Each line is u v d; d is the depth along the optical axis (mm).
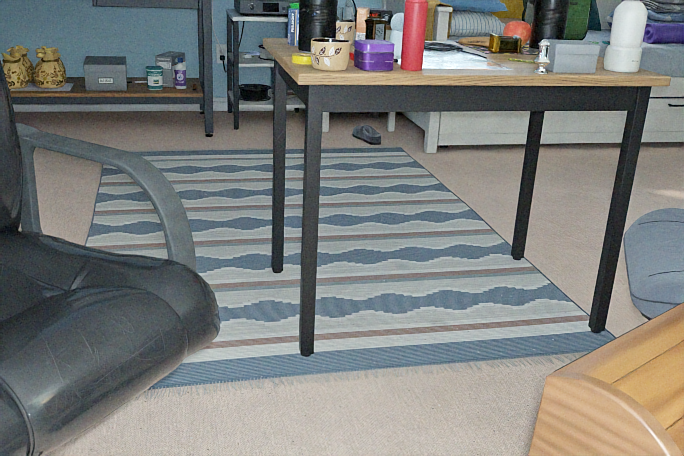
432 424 1713
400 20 1813
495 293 2366
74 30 4309
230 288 2313
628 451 733
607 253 2059
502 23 4132
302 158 3716
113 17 4332
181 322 1055
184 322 1074
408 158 3805
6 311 1077
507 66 1899
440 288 2381
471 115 3931
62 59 4350
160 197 1197
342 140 4106
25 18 4228
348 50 1710
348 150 3897
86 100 3940
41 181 3209
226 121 4397
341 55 1694
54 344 914
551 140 4086
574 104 1874
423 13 1715
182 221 1220
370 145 4033
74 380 893
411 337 2077
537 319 2214
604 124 4132
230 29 4429
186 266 1159
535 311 2262
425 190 3324
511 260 2624
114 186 3177
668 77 1865
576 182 3564
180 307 1079
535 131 2456
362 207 3072
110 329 971
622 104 1905
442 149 4025
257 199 3106
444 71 1777
